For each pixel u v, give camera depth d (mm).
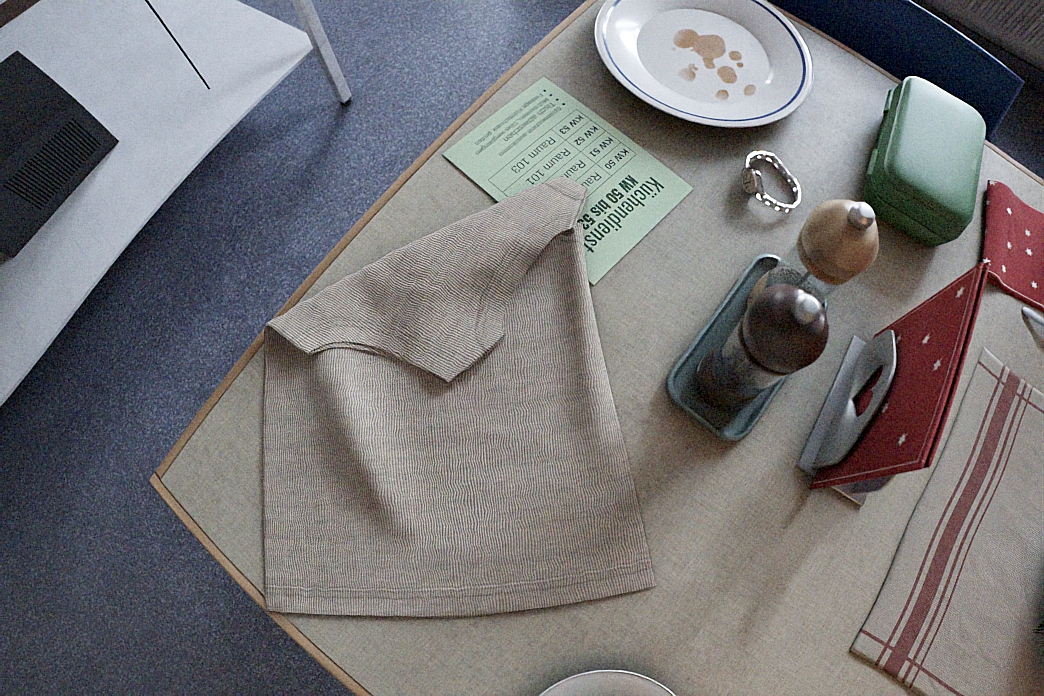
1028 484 433
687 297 503
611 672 389
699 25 610
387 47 1579
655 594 424
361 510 445
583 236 523
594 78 587
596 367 472
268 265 1349
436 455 460
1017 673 381
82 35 1390
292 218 1391
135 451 1199
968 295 326
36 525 1135
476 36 1580
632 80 561
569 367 479
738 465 455
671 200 534
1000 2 1339
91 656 1036
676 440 463
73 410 1234
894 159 478
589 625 417
